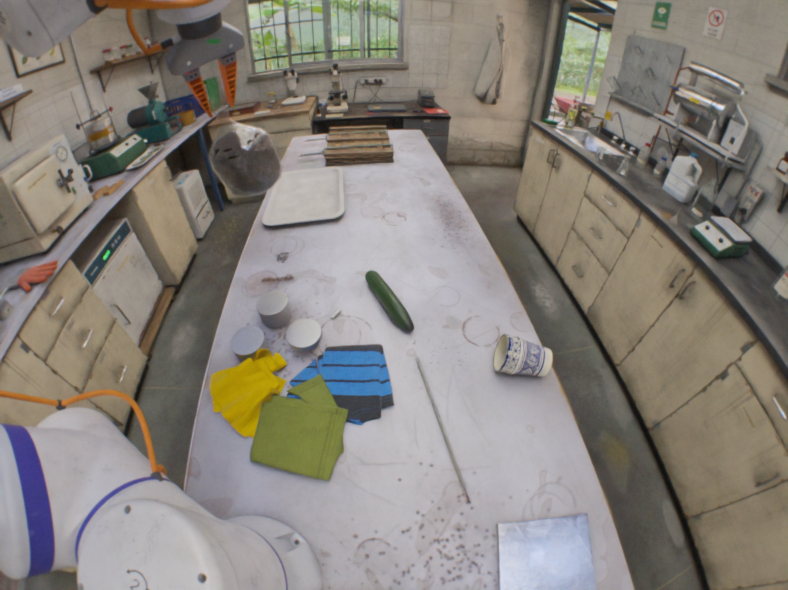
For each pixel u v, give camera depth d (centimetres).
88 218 107.5
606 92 194.0
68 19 10.0
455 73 275.9
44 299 77.6
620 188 135.2
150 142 182.2
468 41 252.3
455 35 247.2
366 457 48.8
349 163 129.8
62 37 10.9
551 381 59.3
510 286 78.8
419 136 160.4
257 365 56.9
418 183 117.9
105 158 134.7
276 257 85.0
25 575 8.5
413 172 125.2
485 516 41.6
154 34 189.4
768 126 80.5
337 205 102.3
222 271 213.9
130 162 151.7
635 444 127.5
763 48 66.4
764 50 66.4
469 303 74.3
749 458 65.7
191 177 214.8
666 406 113.4
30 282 73.3
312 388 56.4
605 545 35.8
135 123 172.6
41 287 75.2
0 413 49.3
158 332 171.4
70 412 24.7
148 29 181.5
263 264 82.8
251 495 42.3
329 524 40.4
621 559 33.5
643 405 128.8
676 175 127.5
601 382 155.4
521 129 326.6
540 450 49.2
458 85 285.5
